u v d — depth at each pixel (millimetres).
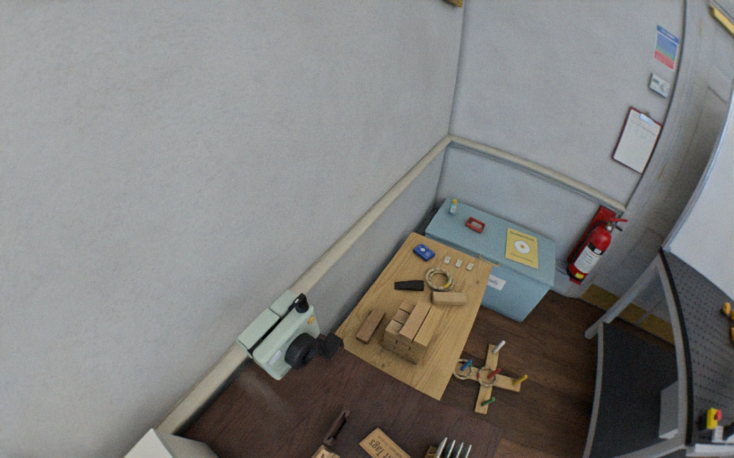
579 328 1362
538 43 878
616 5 474
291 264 637
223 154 361
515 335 1391
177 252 347
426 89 943
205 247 394
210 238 398
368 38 522
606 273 1295
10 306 99
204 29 235
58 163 146
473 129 1383
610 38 614
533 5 760
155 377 351
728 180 312
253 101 364
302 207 590
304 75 427
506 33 940
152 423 350
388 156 882
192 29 221
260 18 292
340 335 968
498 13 891
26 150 101
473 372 1231
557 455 799
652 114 664
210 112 309
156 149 262
